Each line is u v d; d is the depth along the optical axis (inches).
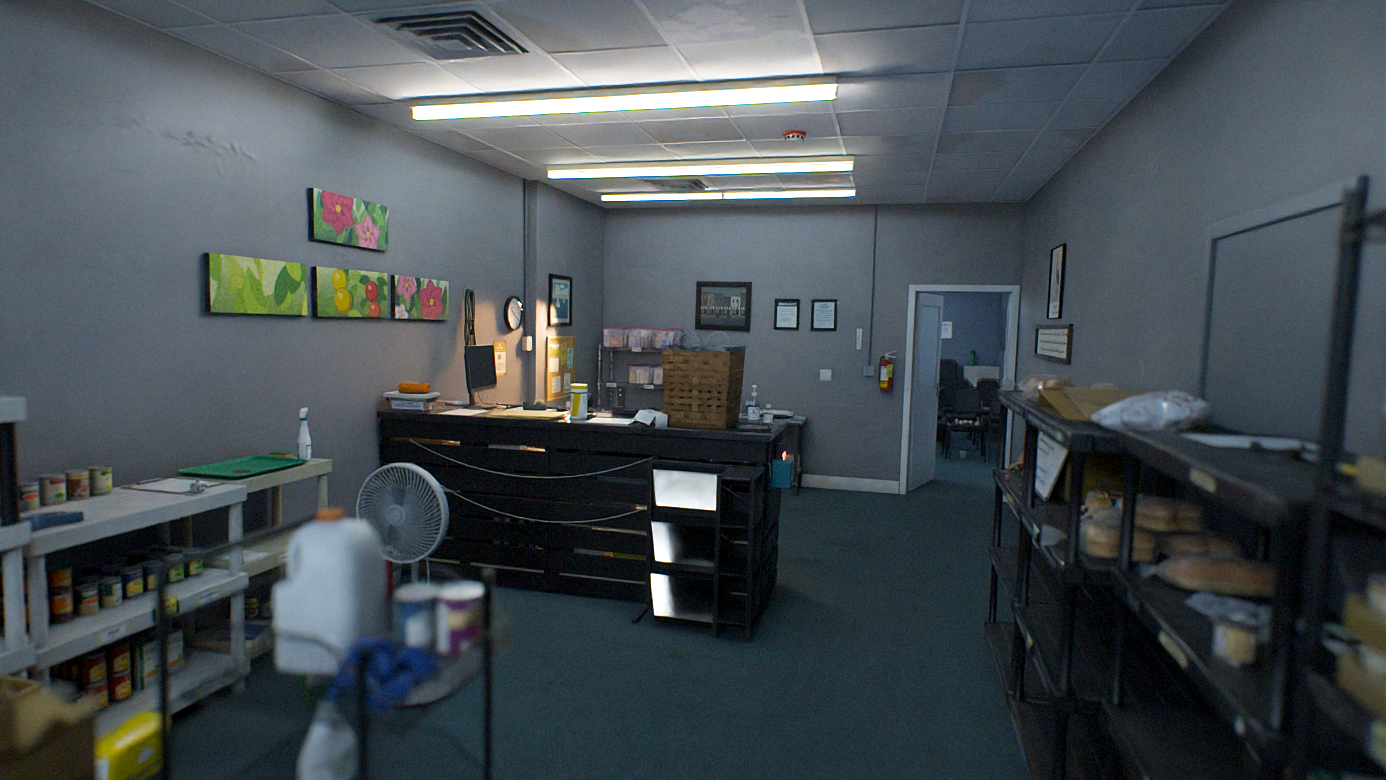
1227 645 67.01
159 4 124.98
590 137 206.41
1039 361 250.52
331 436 182.05
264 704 132.57
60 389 122.79
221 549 50.51
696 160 232.18
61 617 112.32
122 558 128.87
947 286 301.04
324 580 50.23
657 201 313.09
